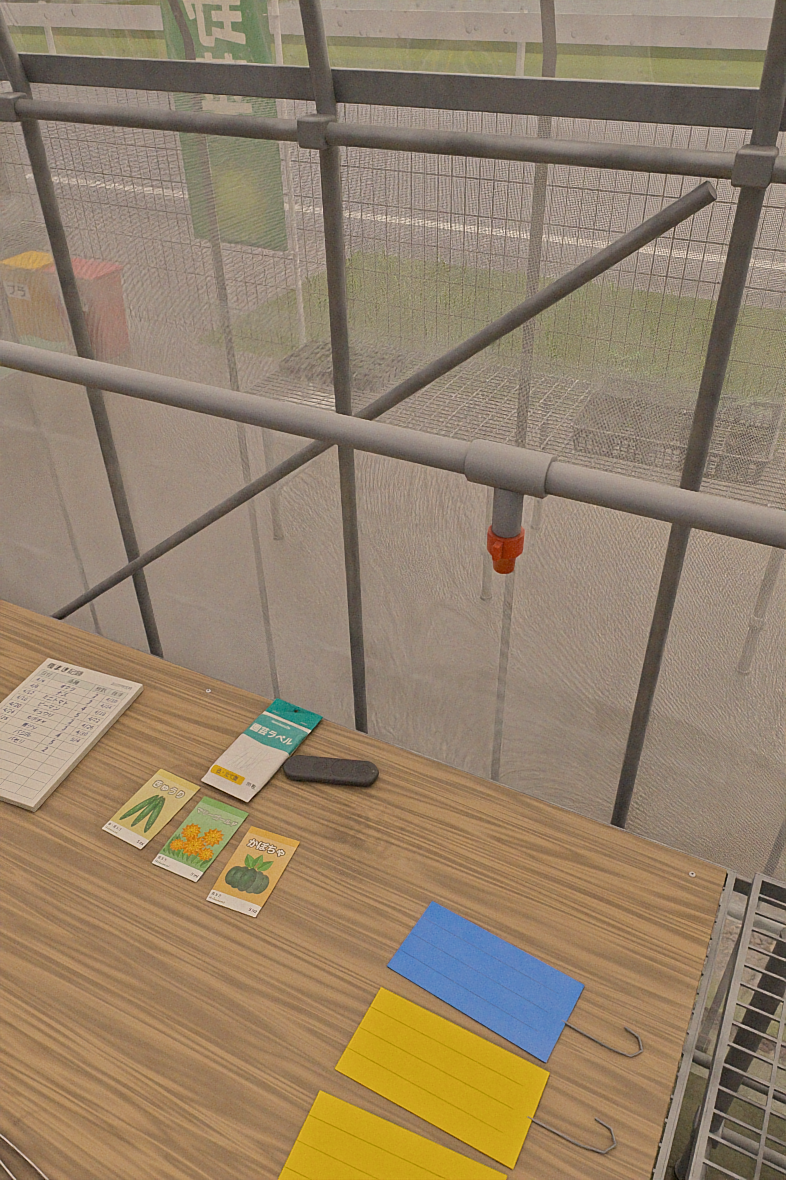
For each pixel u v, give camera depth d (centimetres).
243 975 99.8
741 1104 157.8
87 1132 86.9
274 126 93.6
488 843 113.8
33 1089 90.3
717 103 77.6
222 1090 89.9
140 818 117.4
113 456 140.2
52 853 113.5
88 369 56.3
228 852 113.2
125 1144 86.0
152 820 117.1
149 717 133.0
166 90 101.9
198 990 98.5
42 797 119.7
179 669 141.7
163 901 107.6
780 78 72.1
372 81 90.4
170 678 140.0
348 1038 94.0
